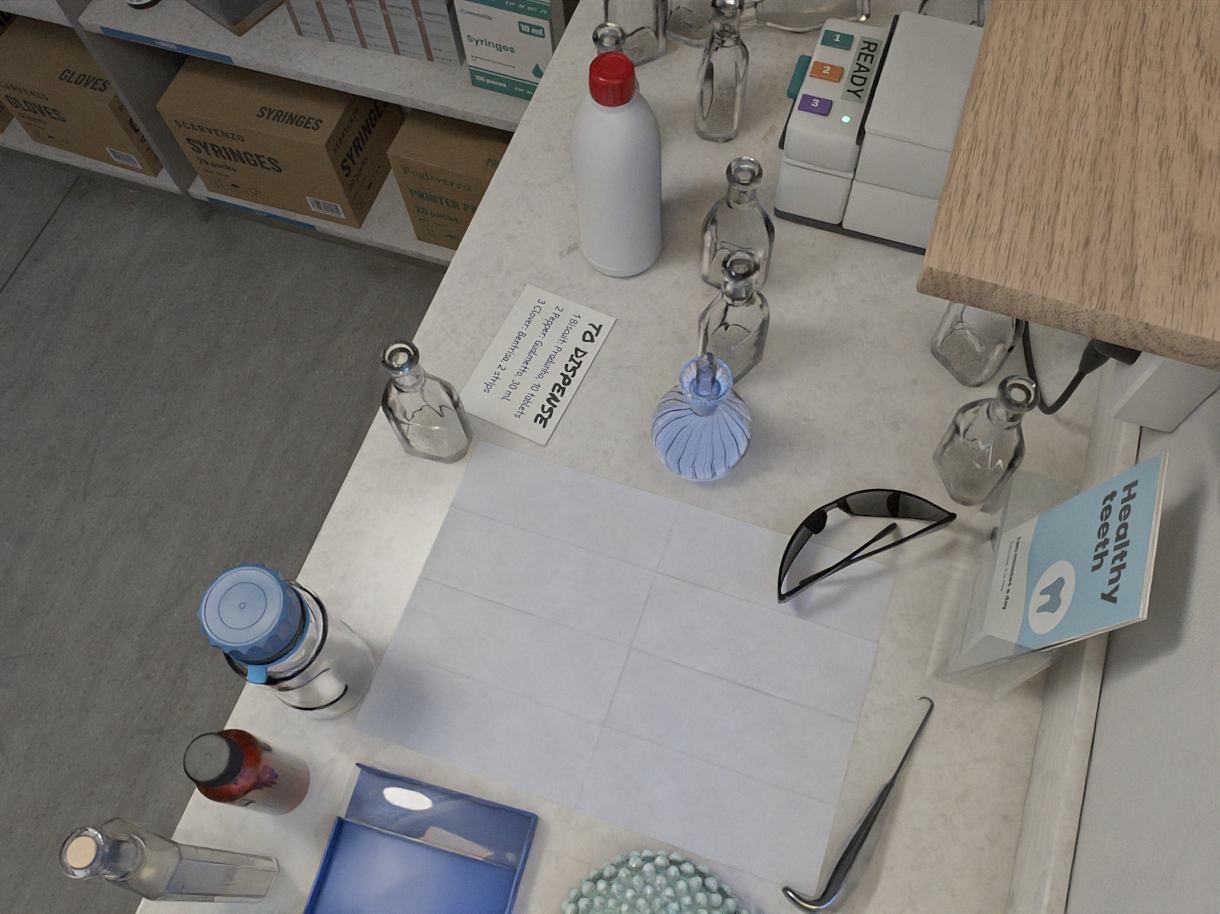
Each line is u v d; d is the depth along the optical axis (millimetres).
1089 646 649
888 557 752
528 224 891
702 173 906
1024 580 651
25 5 1608
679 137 924
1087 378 806
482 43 1404
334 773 705
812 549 757
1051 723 670
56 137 1990
